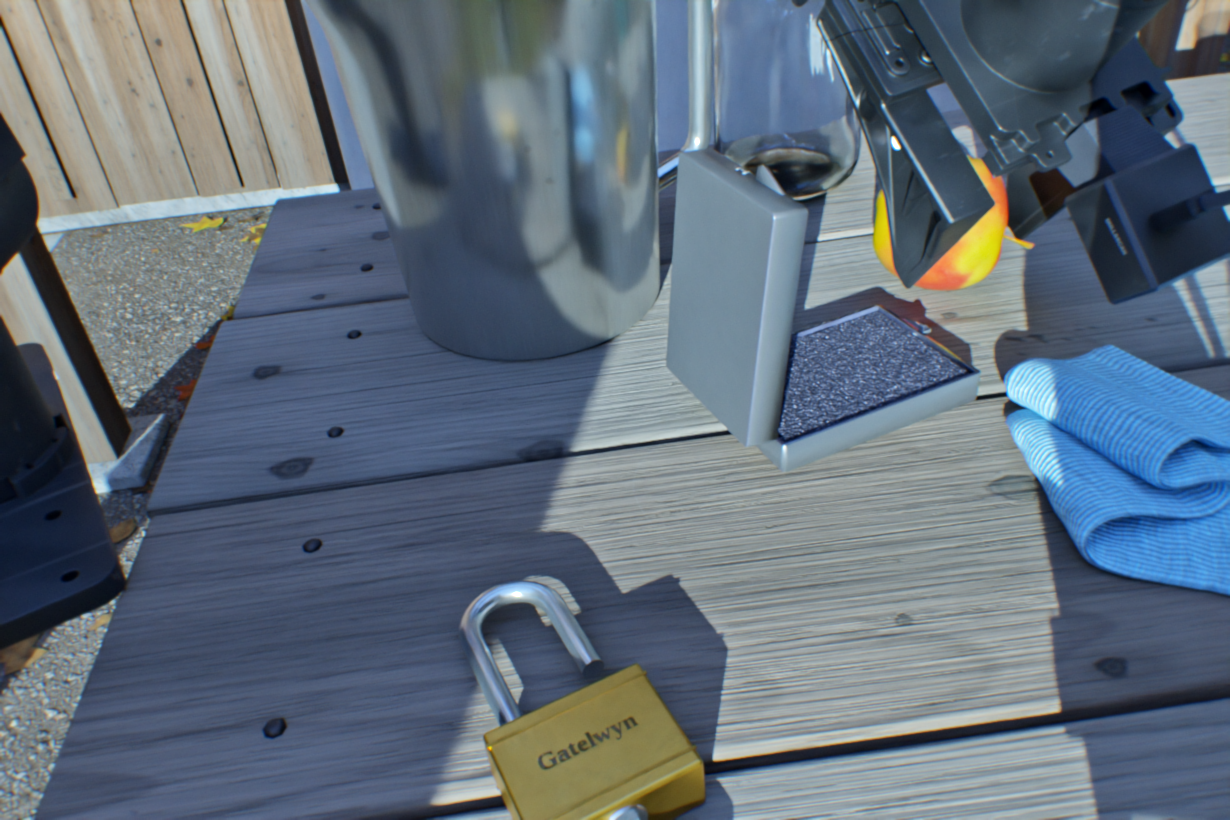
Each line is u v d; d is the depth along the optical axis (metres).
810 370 0.419
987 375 0.424
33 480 0.400
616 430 0.417
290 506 0.397
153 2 2.378
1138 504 0.335
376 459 0.416
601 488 0.388
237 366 0.485
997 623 0.319
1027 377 0.392
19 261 1.549
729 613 0.332
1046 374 0.389
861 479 0.379
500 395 0.446
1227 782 0.270
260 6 2.406
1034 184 0.453
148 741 0.313
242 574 0.369
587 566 0.355
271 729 0.310
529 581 0.335
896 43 0.390
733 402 0.372
